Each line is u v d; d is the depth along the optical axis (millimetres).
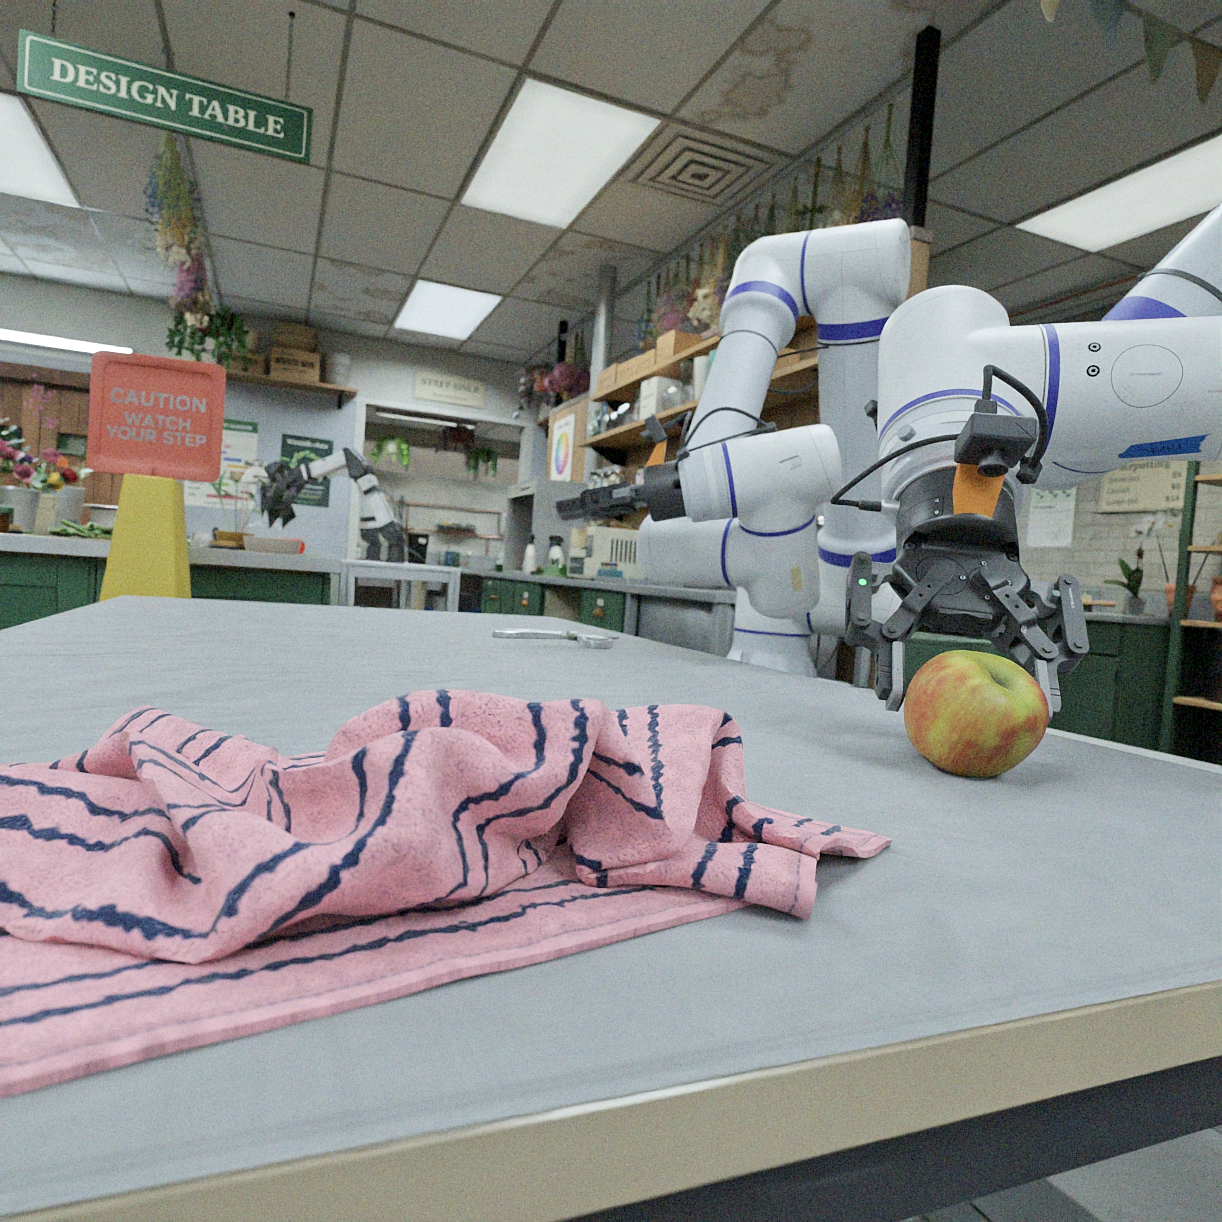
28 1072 139
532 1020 171
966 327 597
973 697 421
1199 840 349
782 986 193
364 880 185
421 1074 150
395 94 3214
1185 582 3939
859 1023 179
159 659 662
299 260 5110
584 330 6133
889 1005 188
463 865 202
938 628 511
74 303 5935
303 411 6570
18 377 5820
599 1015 175
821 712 639
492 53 2913
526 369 6424
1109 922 249
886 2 2521
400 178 3916
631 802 238
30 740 372
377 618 1304
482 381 7099
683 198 3885
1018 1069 188
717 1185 170
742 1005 183
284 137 2783
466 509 11537
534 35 2798
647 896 235
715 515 1037
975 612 496
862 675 2643
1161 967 219
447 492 11420
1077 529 4963
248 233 4735
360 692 572
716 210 3984
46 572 1962
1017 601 491
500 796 214
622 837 241
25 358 5841
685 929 221
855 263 1284
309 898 179
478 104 3241
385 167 3817
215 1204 123
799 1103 164
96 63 2566
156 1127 131
